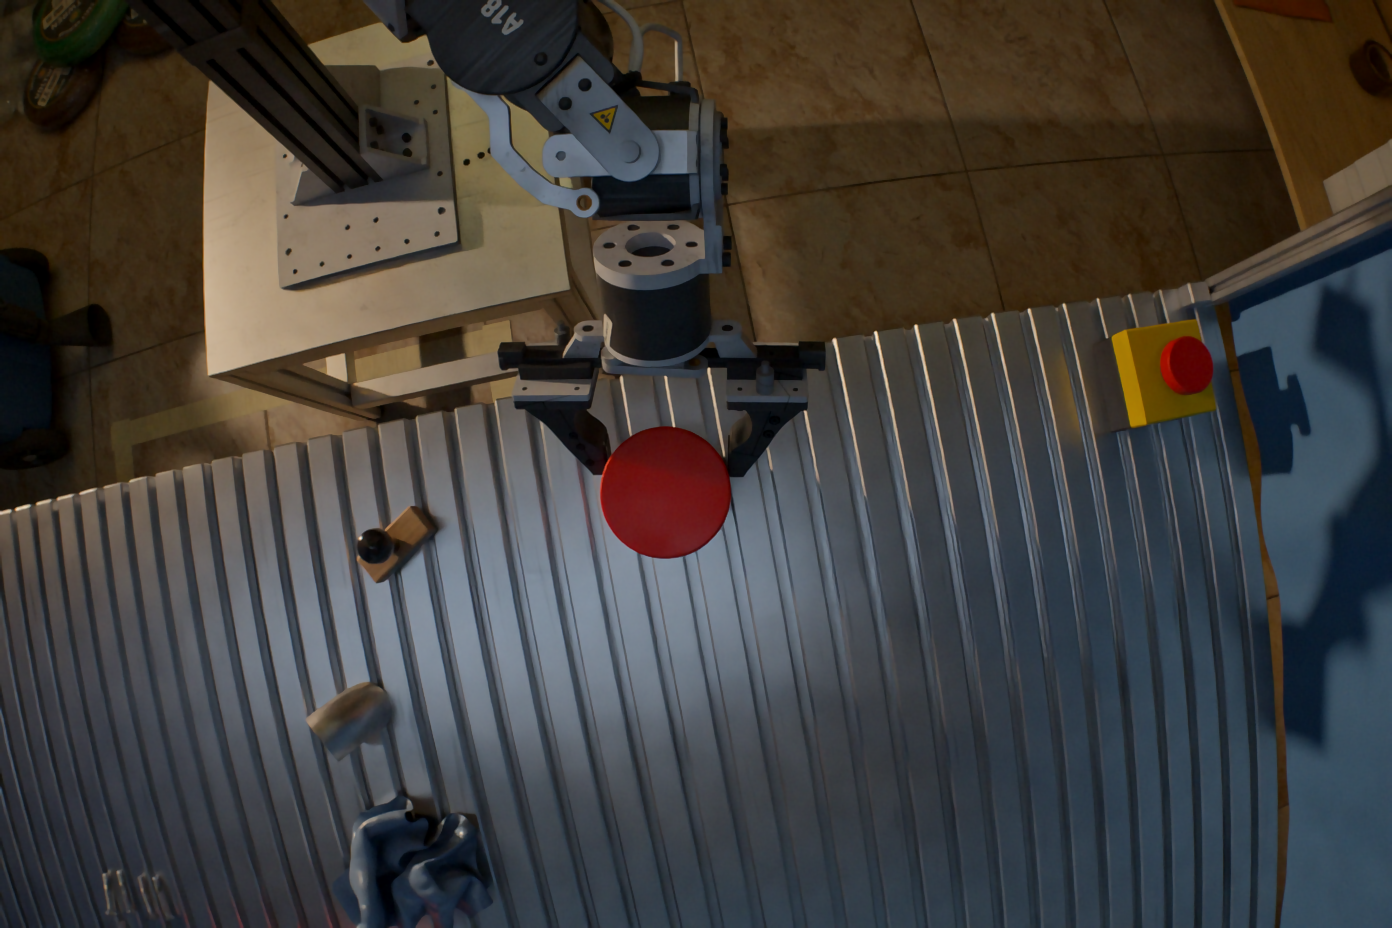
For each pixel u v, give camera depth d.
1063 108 1.325
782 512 0.556
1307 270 0.462
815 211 1.309
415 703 0.550
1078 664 0.547
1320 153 1.116
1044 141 1.319
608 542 0.555
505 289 0.819
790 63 1.330
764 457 0.571
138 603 0.554
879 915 0.545
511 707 0.546
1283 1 1.132
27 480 1.280
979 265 1.302
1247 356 0.549
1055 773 0.542
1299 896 0.508
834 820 0.540
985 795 0.552
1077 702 0.545
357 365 1.292
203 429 1.285
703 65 1.329
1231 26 1.135
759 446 0.457
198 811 0.539
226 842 0.537
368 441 0.561
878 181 1.313
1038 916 0.538
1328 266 0.438
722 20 1.337
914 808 0.541
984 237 1.305
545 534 0.556
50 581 0.552
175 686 0.546
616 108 0.301
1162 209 1.311
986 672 0.547
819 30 1.335
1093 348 0.561
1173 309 0.566
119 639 0.553
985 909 0.533
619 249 0.378
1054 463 0.570
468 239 0.823
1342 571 0.464
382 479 0.570
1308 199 1.109
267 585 0.553
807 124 1.320
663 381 0.575
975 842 0.538
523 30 0.292
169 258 1.310
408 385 1.149
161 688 0.546
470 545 0.567
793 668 0.549
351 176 0.790
